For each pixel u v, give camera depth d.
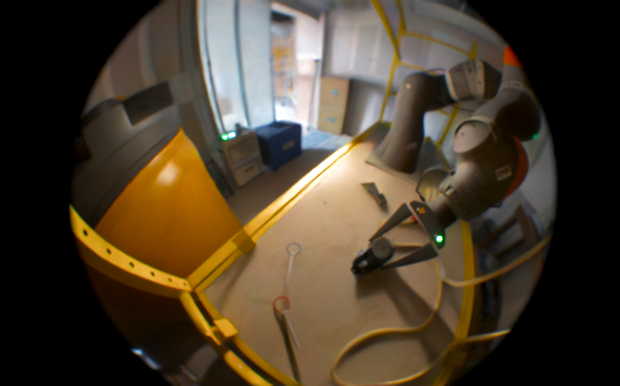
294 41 4.687
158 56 0.340
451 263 0.252
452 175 0.164
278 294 0.227
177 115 0.311
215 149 1.321
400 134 0.473
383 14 0.209
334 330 0.177
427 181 0.533
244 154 1.268
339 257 0.295
